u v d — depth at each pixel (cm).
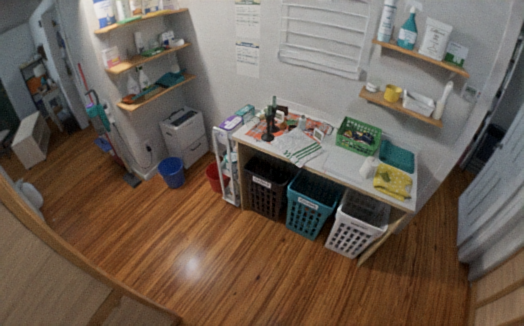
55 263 42.8
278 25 131.9
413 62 101.8
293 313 137.7
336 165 122.9
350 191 168.3
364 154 127.9
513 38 55.6
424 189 141.2
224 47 164.9
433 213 198.3
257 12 132.6
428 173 134.3
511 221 102.7
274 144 134.3
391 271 157.2
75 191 209.9
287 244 180.2
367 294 145.0
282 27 131.5
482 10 60.8
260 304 142.9
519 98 150.5
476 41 72.7
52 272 41.3
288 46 138.2
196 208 205.0
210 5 145.6
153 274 154.2
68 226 175.4
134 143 196.2
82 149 266.2
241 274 160.0
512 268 89.0
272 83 163.7
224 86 191.3
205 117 233.0
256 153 177.7
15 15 127.8
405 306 133.2
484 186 157.3
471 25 69.7
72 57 162.5
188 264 163.6
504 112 173.7
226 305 141.3
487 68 76.0
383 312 132.5
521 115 113.9
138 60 145.9
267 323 132.4
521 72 134.0
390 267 160.0
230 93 192.8
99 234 174.6
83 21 113.1
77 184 217.9
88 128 305.9
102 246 166.1
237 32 150.3
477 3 60.5
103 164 244.9
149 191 217.5
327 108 151.9
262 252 174.6
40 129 259.4
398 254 168.2
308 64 137.4
